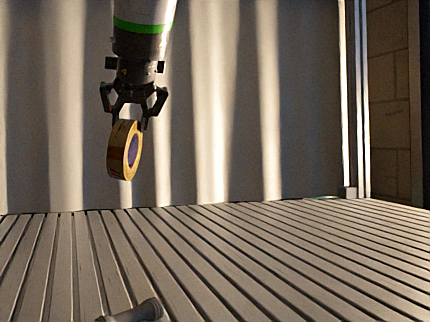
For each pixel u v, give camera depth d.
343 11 1.133
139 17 0.554
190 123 1.073
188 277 0.537
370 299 0.451
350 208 0.960
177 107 1.077
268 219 0.870
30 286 0.523
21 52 1.031
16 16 1.028
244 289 0.491
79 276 0.555
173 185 1.078
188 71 1.072
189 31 1.071
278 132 1.112
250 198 1.106
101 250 0.677
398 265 0.557
